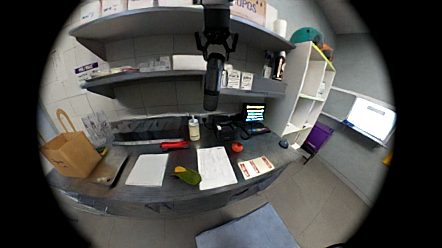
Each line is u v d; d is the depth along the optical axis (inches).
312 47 14.86
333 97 40.74
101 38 9.31
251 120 30.04
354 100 26.94
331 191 28.09
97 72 14.38
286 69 22.97
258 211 11.61
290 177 43.63
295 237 16.58
